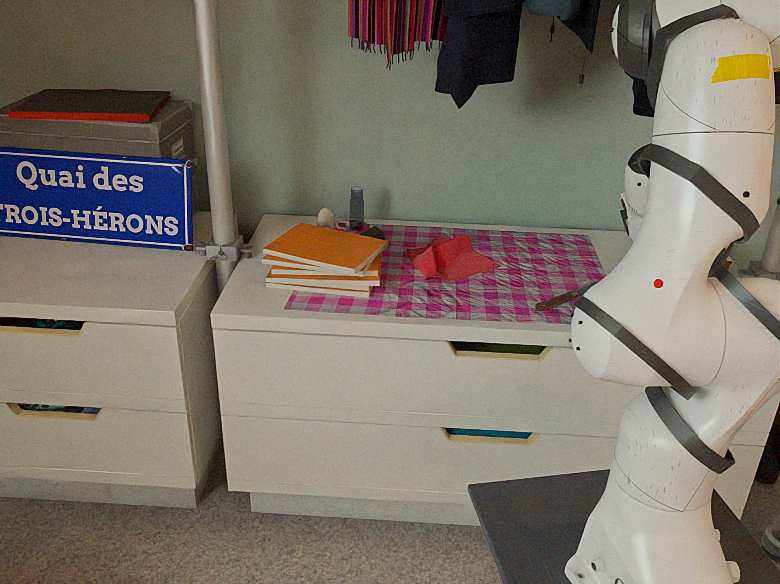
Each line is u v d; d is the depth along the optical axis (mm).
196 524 1712
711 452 769
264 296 1491
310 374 1480
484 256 1678
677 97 707
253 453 1583
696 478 788
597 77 1718
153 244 1663
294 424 1541
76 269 1568
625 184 1163
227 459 1594
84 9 1706
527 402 1485
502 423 1512
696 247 700
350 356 1455
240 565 1613
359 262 1468
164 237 1654
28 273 1546
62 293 1476
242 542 1670
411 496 1617
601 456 1539
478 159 1824
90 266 1582
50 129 1610
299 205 1904
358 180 1865
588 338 731
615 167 1815
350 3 1333
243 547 1657
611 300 723
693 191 701
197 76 1764
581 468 1556
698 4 754
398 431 1536
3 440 1602
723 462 781
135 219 1650
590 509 1004
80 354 1486
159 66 1758
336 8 1677
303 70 1745
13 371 1514
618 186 1837
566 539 956
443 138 1804
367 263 1490
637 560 819
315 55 1727
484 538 1702
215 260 1699
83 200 1651
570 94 1739
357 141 1818
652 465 793
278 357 1465
